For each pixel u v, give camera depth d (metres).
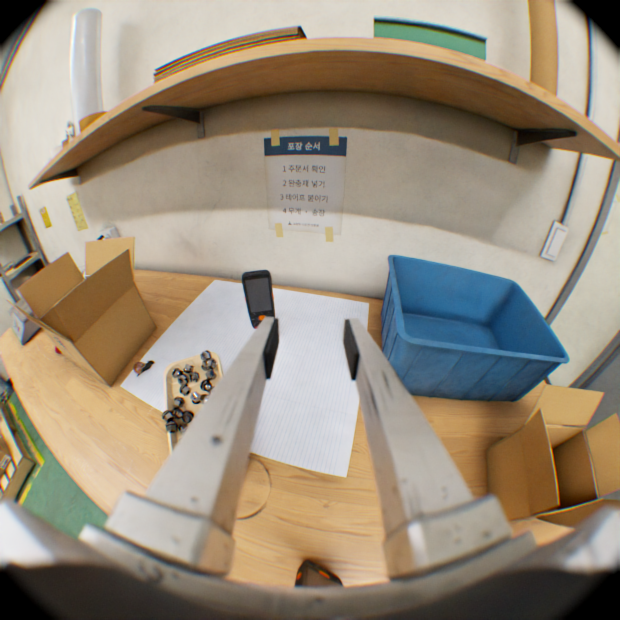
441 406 0.381
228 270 0.754
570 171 0.256
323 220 0.570
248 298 0.490
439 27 0.121
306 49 0.171
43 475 0.553
